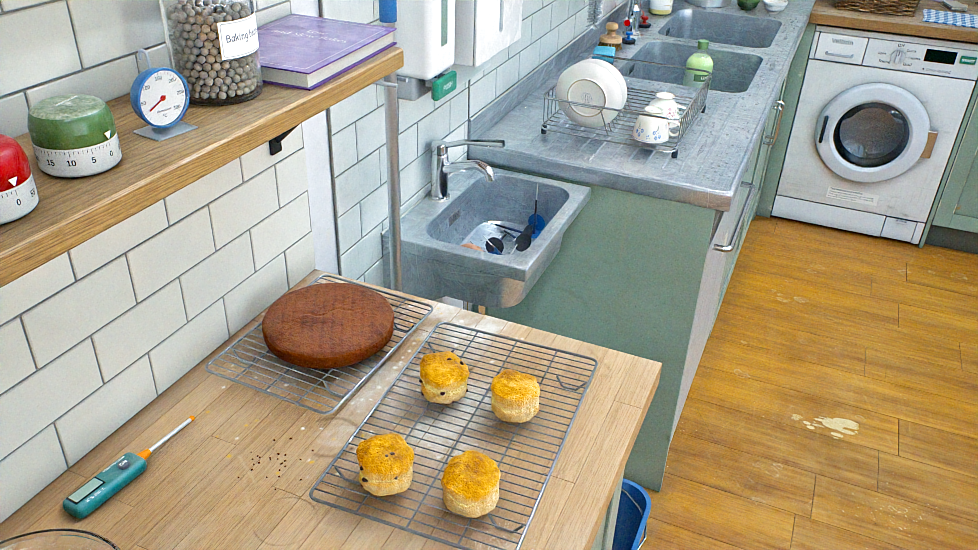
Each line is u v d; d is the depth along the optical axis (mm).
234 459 1041
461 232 1851
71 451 1014
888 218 3462
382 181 1600
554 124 2082
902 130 3621
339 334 1182
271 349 1186
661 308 1957
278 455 1049
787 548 2083
